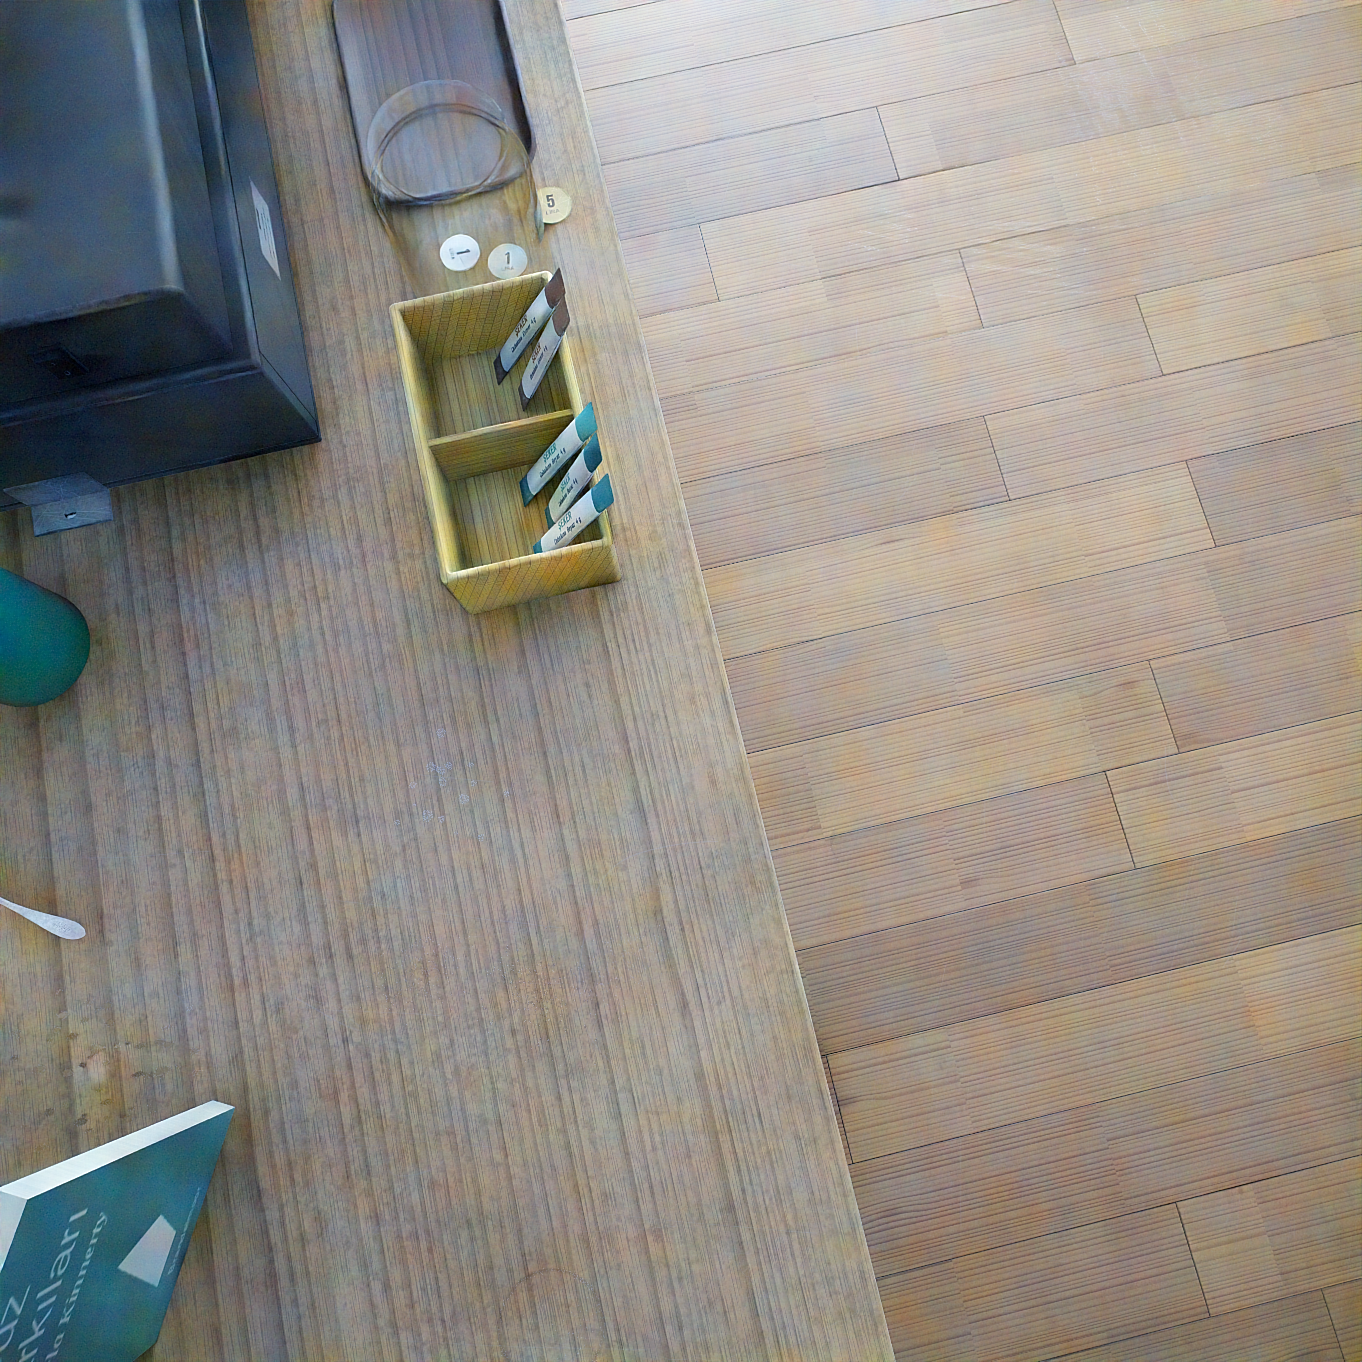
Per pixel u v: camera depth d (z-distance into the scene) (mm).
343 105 751
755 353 1712
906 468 1669
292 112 750
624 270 723
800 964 1517
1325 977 1507
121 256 532
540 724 659
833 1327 588
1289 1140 1463
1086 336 1713
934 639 1613
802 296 1732
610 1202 602
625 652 668
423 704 662
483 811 648
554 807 648
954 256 1744
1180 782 1565
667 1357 586
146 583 680
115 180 541
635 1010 624
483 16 760
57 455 640
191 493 692
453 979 628
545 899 637
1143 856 1543
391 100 747
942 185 1772
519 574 620
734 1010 623
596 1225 600
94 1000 628
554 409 696
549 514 665
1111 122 1793
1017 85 1810
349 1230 601
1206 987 1505
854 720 1588
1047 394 1693
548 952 631
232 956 632
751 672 1605
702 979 627
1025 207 1762
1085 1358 1410
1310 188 1764
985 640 1612
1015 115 1798
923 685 1598
